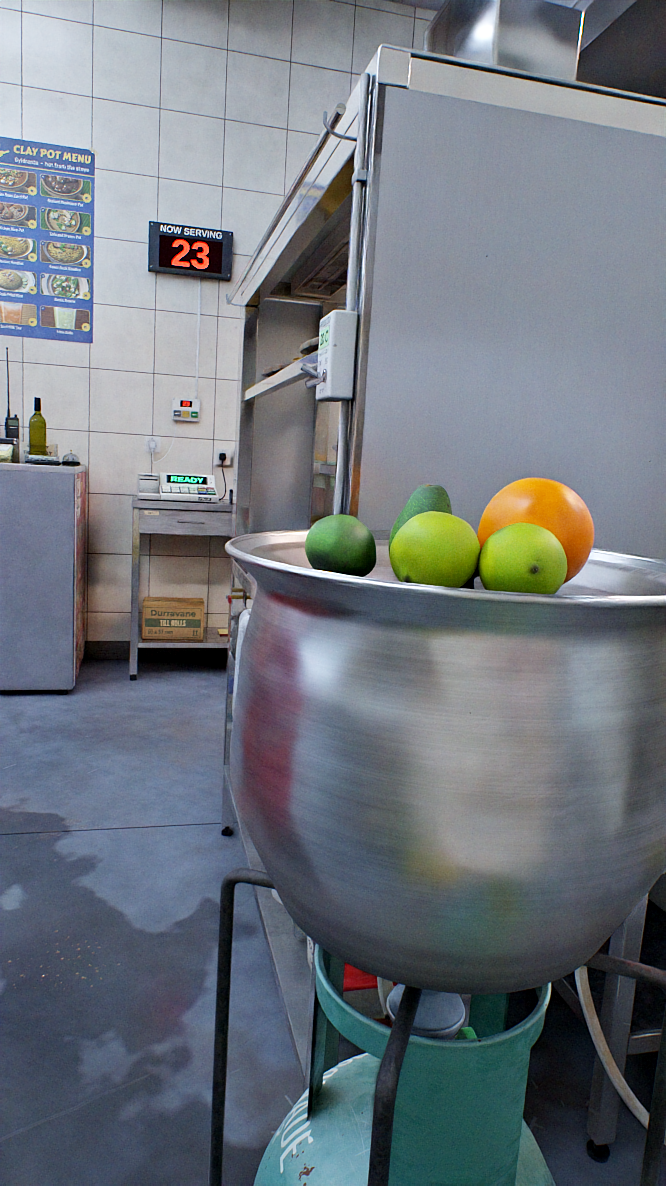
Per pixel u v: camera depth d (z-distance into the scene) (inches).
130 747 113.33
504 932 20.42
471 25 37.35
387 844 19.98
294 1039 46.73
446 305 36.24
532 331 37.44
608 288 37.97
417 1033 27.28
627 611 18.90
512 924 20.25
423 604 18.84
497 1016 31.16
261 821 22.75
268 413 83.20
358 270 36.11
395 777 19.79
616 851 20.34
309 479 85.47
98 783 100.51
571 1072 56.66
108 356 149.56
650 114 37.28
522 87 35.64
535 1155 29.07
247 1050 56.85
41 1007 59.91
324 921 22.63
